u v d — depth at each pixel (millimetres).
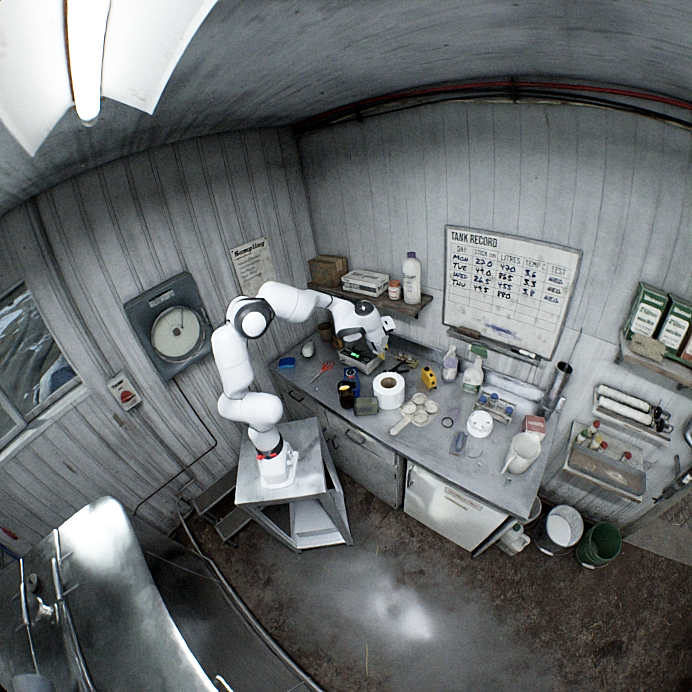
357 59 498
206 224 1132
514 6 189
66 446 801
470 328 1220
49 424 718
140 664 250
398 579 1250
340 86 717
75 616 286
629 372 728
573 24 171
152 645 310
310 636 993
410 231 1193
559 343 935
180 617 447
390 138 983
